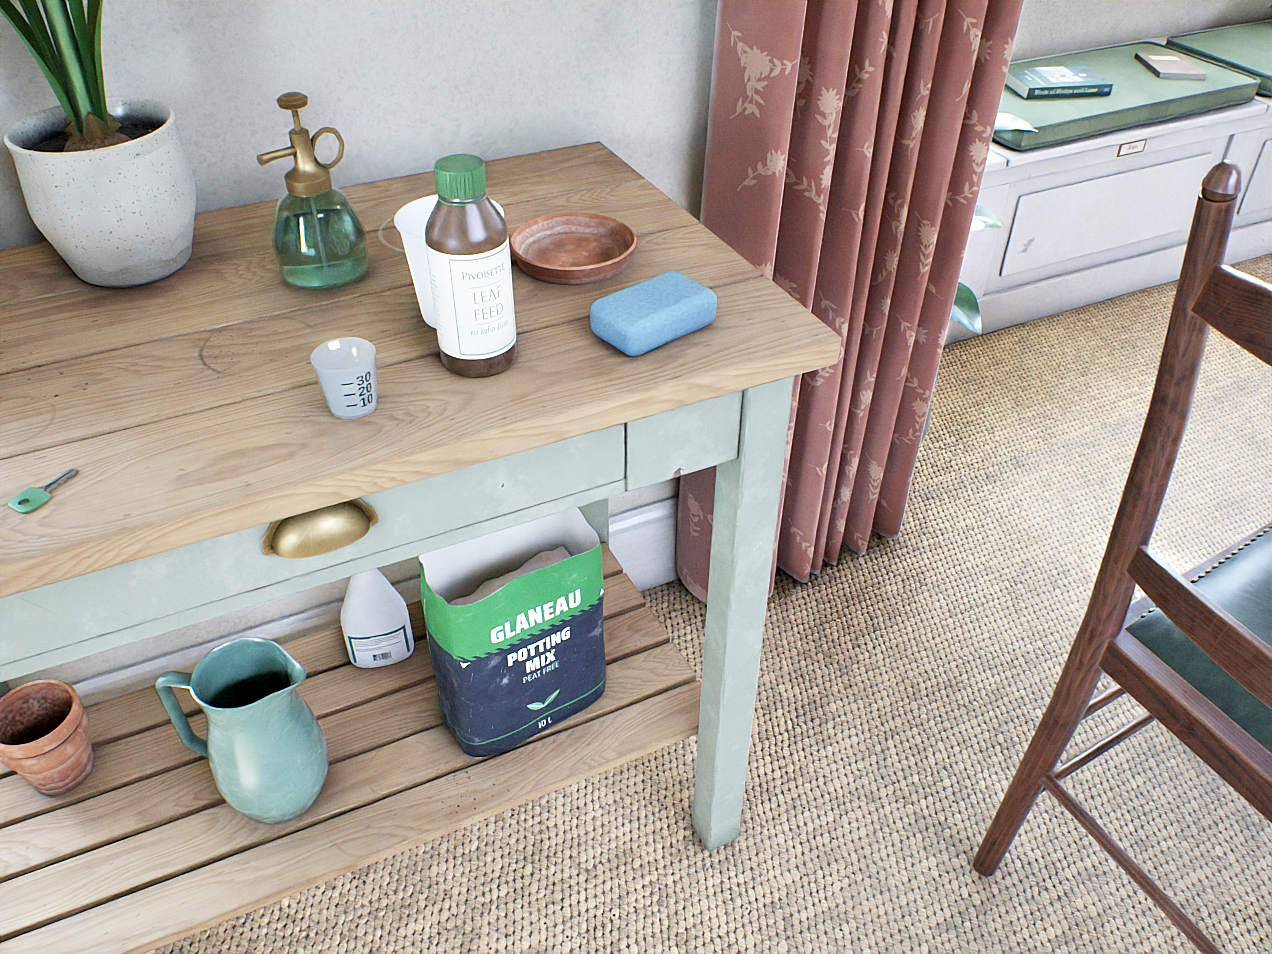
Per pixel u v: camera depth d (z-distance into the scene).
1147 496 0.940
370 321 0.902
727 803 1.313
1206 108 2.264
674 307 0.854
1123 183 2.308
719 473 1.009
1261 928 1.281
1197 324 0.812
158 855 1.135
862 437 1.587
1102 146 2.164
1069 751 1.491
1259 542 1.170
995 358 2.310
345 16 1.049
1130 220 2.393
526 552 1.230
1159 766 1.470
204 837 1.153
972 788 1.443
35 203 0.882
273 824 1.166
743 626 1.106
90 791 1.199
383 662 1.340
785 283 1.366
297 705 1.105
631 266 0.981
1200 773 1.460
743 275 0.967
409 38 1.088
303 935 1.278
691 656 1.632
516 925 1.289
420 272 0.855
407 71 1.107
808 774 1.462
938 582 1.760
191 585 0.773
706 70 1.261
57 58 0.871
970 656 1.631
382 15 1.064
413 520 0.830
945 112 1.300
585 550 1.209
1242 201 2.545
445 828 1.167
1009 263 2.295
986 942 1.270
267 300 0.930
